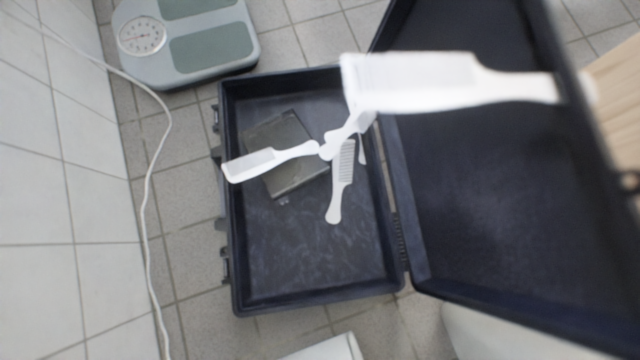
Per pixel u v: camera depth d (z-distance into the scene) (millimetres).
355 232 572
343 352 435
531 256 276
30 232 362
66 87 509
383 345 526
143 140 616
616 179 179
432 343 528
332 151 528
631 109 377
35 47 474
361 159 605
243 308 478
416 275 464
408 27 452
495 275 324
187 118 630
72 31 583
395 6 438
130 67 595
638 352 181
